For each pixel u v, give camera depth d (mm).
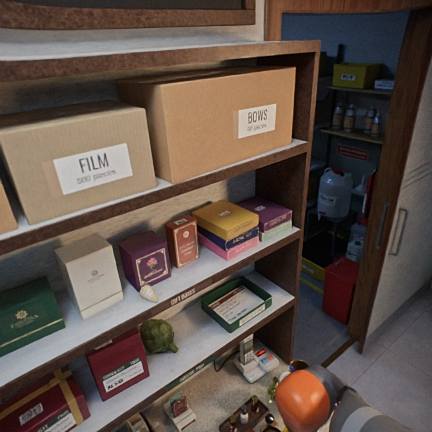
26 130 491
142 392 864
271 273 1212
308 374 824
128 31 726
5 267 720
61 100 675
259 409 1165
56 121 527
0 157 592
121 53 520
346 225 3467
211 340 1003
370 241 2142
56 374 822
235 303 1118
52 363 637
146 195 636
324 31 2971
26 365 629
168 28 778
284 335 1276
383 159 1900
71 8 624
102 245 711
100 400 849
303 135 900
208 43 856
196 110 651
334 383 808
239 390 1235
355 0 1131
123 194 622
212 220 896
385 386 2182
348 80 2692
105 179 591
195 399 1212
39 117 562
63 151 533
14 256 724
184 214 977
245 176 1080
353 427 635
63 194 556
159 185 672
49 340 680
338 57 2898
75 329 704
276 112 806
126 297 785
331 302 2675
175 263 871
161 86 586
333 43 2942
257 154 811
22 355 650
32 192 526
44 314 669
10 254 717
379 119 2677
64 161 539
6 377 610
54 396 772
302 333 2602
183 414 1140
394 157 1847
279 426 1114
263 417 1132
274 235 986
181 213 968
